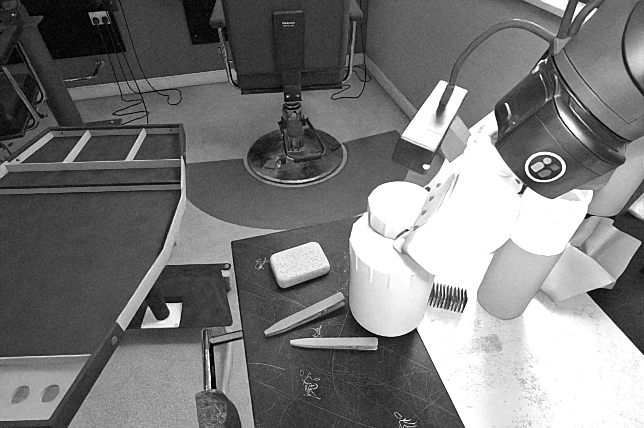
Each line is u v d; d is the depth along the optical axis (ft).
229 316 4.526
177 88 9.597
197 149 7.636
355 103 8.893
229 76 5.819
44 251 2.588
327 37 5.023
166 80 9.450
